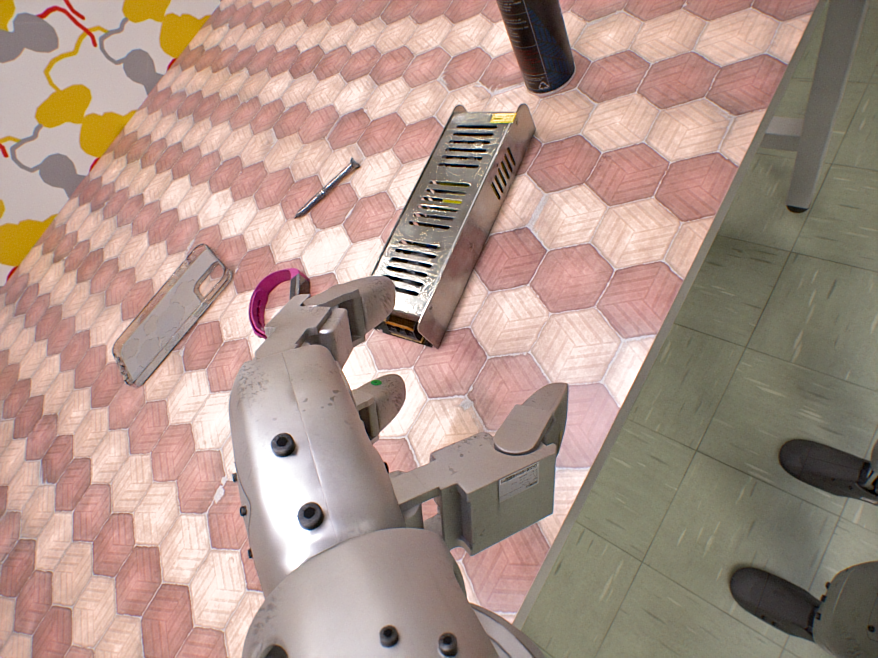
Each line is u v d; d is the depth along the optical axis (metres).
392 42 0.560
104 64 0.754
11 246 0.742
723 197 0.318
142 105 0.806
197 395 0.456
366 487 0.130
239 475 0.140
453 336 0.363
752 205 1.092
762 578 0.806
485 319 0.357
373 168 0.481
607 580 0.920
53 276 0.688
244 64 0.703
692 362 1.013
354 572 0.104
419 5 0.569
